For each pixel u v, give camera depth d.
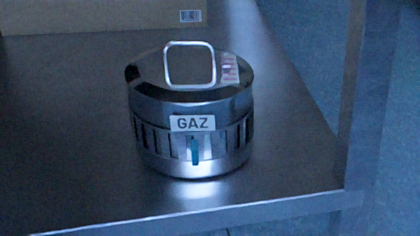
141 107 0.616
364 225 0.732
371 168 0.678
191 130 0.619
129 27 0.925
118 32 0.918
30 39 0.863
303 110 0.809
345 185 0.679
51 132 0.695
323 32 1.571
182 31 0.950
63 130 0.701
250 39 0.960
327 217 0.988
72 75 0.800
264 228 0.946
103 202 0.613
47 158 0.656
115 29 0.918
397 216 1.014
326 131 0.775
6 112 0.714
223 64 0.661
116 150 0.684
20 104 0.731
